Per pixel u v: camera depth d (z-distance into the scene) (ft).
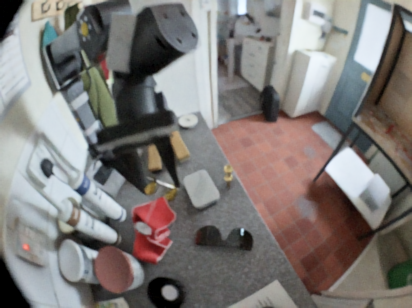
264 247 1.169
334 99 6.639
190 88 4.701
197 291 0.894
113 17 0.267
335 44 5.169
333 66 5.766
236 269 1.042
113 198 1.341
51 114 0.924
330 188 4.819
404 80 2.390
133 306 0.681
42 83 0.703
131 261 0.836
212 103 5.667
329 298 1.793
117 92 0.456
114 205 1.097
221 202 1.437
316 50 5.848
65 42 0.349
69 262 0.513
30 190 0.457
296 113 6.988
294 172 5.247
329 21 4.535
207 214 1.351
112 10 0.304
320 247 3.540
